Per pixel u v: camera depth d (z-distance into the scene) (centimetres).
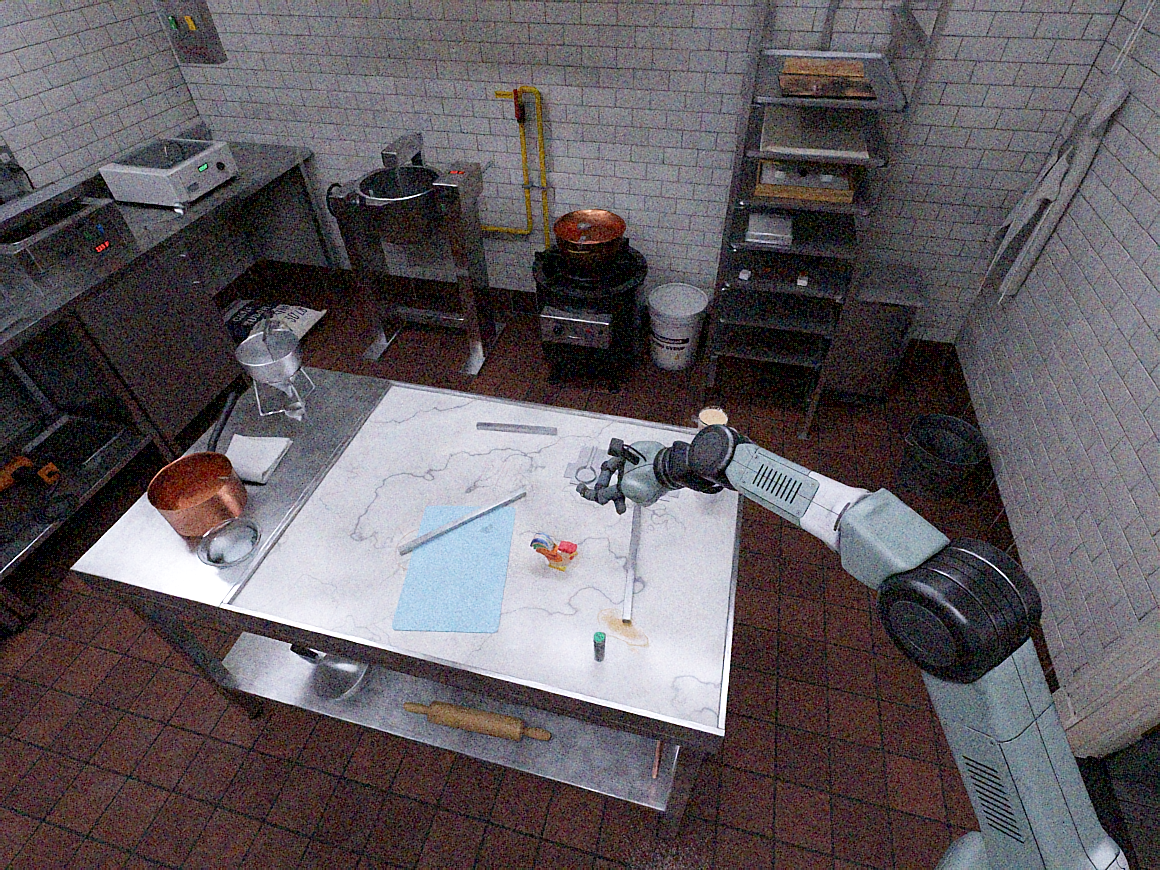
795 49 240.1
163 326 254.6
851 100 195.7
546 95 275.6
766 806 175.9
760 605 222.0
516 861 167.8
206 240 344.6
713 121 265.4
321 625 124.1
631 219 305.7
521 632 122.1
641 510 143.6
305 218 356.4
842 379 292.5
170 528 141.3
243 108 318.2
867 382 290.1
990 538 239.0
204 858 169.8
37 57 250.0
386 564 134.3
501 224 326.5
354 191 288.1
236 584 130.1
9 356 248.6
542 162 291.1
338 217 289.1
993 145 245.3
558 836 171.8
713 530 139.0
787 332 277.1
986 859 73.6
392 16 269.3
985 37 223.1
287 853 170.3
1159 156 177.6
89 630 220.7
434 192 260.5
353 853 170.0
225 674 178.4
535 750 162.3
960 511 250.6
